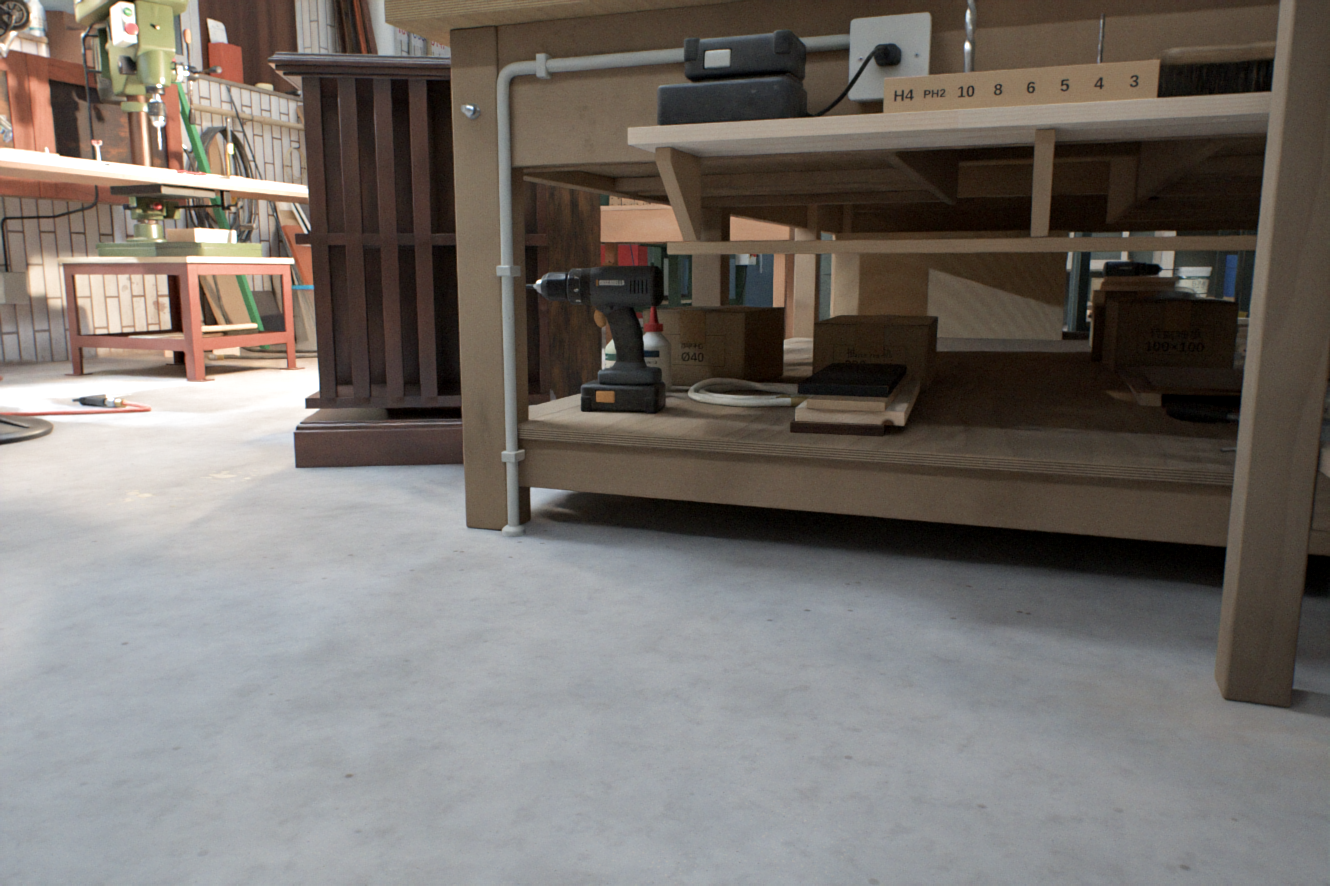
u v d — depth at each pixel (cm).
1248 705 83.3
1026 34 106.3
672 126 107.4
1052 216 349.4
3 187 338.6
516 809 67.2
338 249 201.8
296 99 522.0
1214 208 227.1
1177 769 72.6
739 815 66.5
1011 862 61.2
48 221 397.3
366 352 184.5
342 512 150.3
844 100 114.1
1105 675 89.5
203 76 464.1
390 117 178.3
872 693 85.7
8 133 279.9
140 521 144.9
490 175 131.2
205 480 173.4
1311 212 76.7
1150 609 107.0
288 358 370.1
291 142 522.0
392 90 188.9
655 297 146.8
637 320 149.9
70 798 68.6
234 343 344.8
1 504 155.5
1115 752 75.1
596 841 63.4
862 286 327.8
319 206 179.2
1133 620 103.6
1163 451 117.0
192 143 415.6
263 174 504.6
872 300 327.4
